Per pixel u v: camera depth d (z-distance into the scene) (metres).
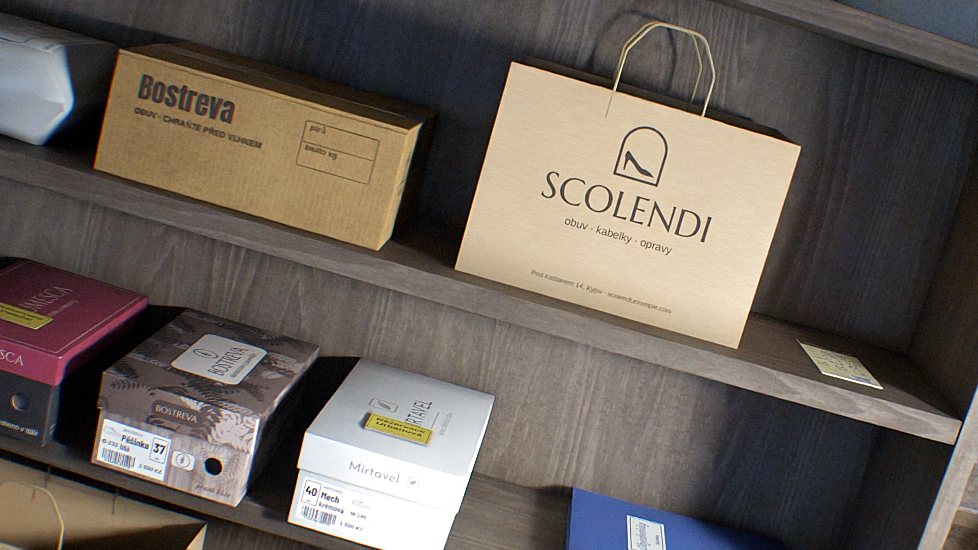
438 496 1.381
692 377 1.688
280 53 1.594
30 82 1.339
